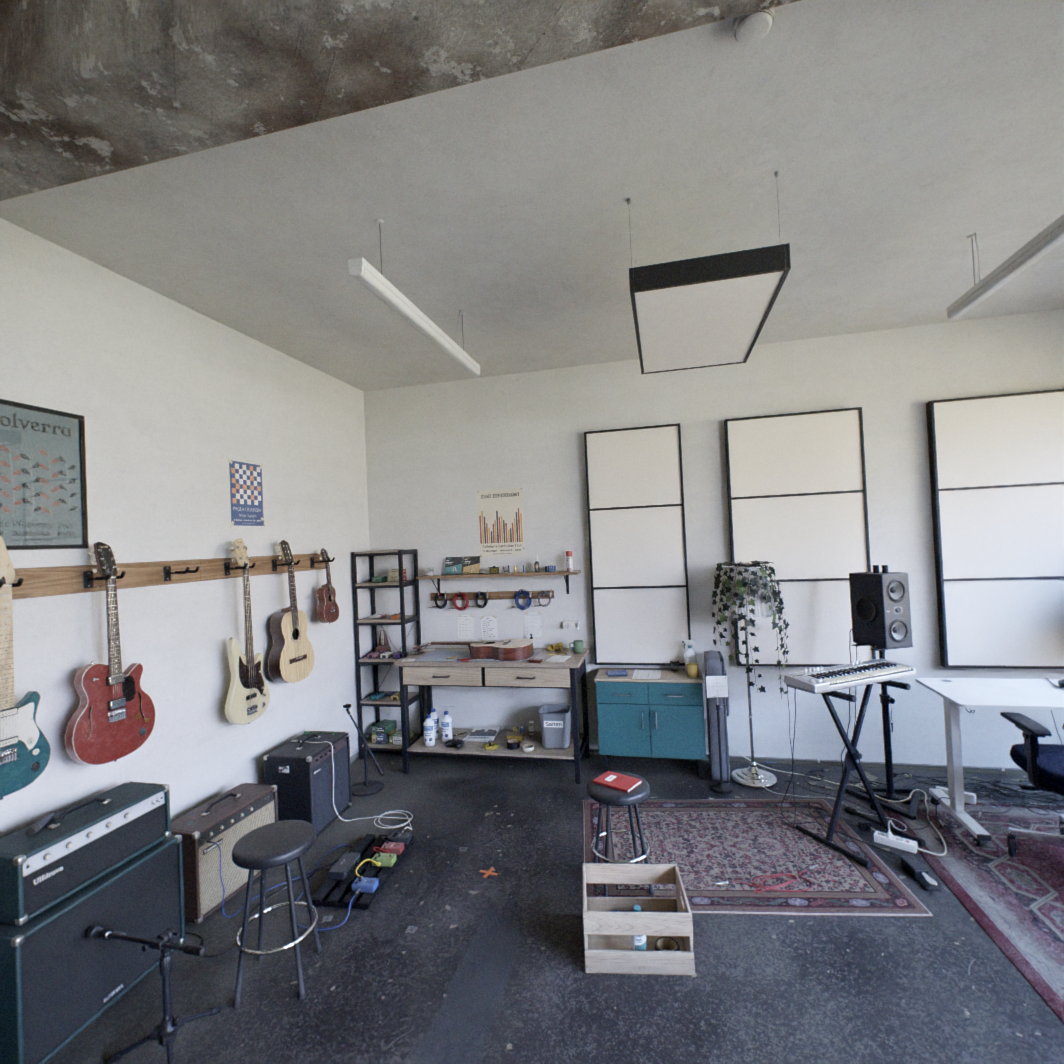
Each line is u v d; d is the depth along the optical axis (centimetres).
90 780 261.7
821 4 156.7
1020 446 392.2
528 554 483.2
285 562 381.8
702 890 283.1
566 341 413.9
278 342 390.5
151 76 135.8
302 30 125.5
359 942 257.4
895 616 358.1
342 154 207.6
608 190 236.2
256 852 227.3
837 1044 196.0
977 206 260.6
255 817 311.6
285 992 230.1
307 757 347.3
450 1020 212.7
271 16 122.2
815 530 423.1
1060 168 235.0
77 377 264.7
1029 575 390.8
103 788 267.5
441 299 333.8
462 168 218.3
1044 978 219.6
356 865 308.3
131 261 275.7
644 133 203.8
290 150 204.4
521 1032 206.4
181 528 317.7
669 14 125.6
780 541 428.9
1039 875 283.1
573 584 473.8
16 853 202.6
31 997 198.3
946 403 403.3
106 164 165.3
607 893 279.5
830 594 420.2
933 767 408.9
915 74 182.5
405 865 318.0
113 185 219.2
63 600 253.8
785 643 427.5
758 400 439.8
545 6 122.4
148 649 294.0
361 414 516.4
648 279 229.0
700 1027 205.1
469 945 252.3
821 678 316.3
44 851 208.5
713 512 447.3
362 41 128.9
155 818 252.1
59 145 156.9
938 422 404.3
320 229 255.5
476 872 308.1
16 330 240.3
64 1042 207.4
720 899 275.5
